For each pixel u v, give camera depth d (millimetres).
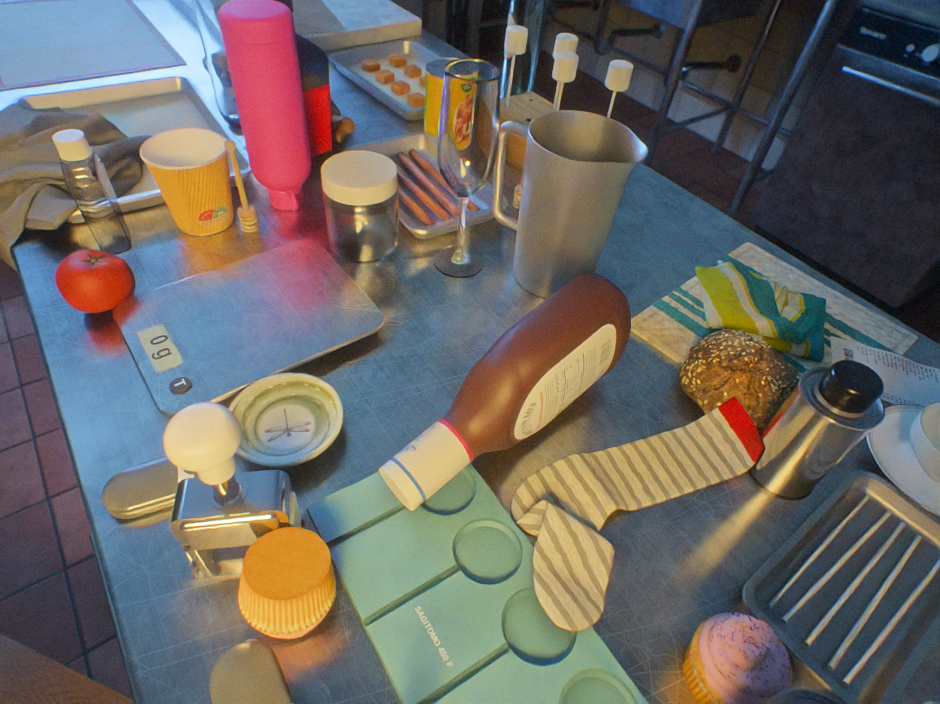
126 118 846
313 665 376
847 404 413
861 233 1949
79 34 1049
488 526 447
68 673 762
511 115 815
